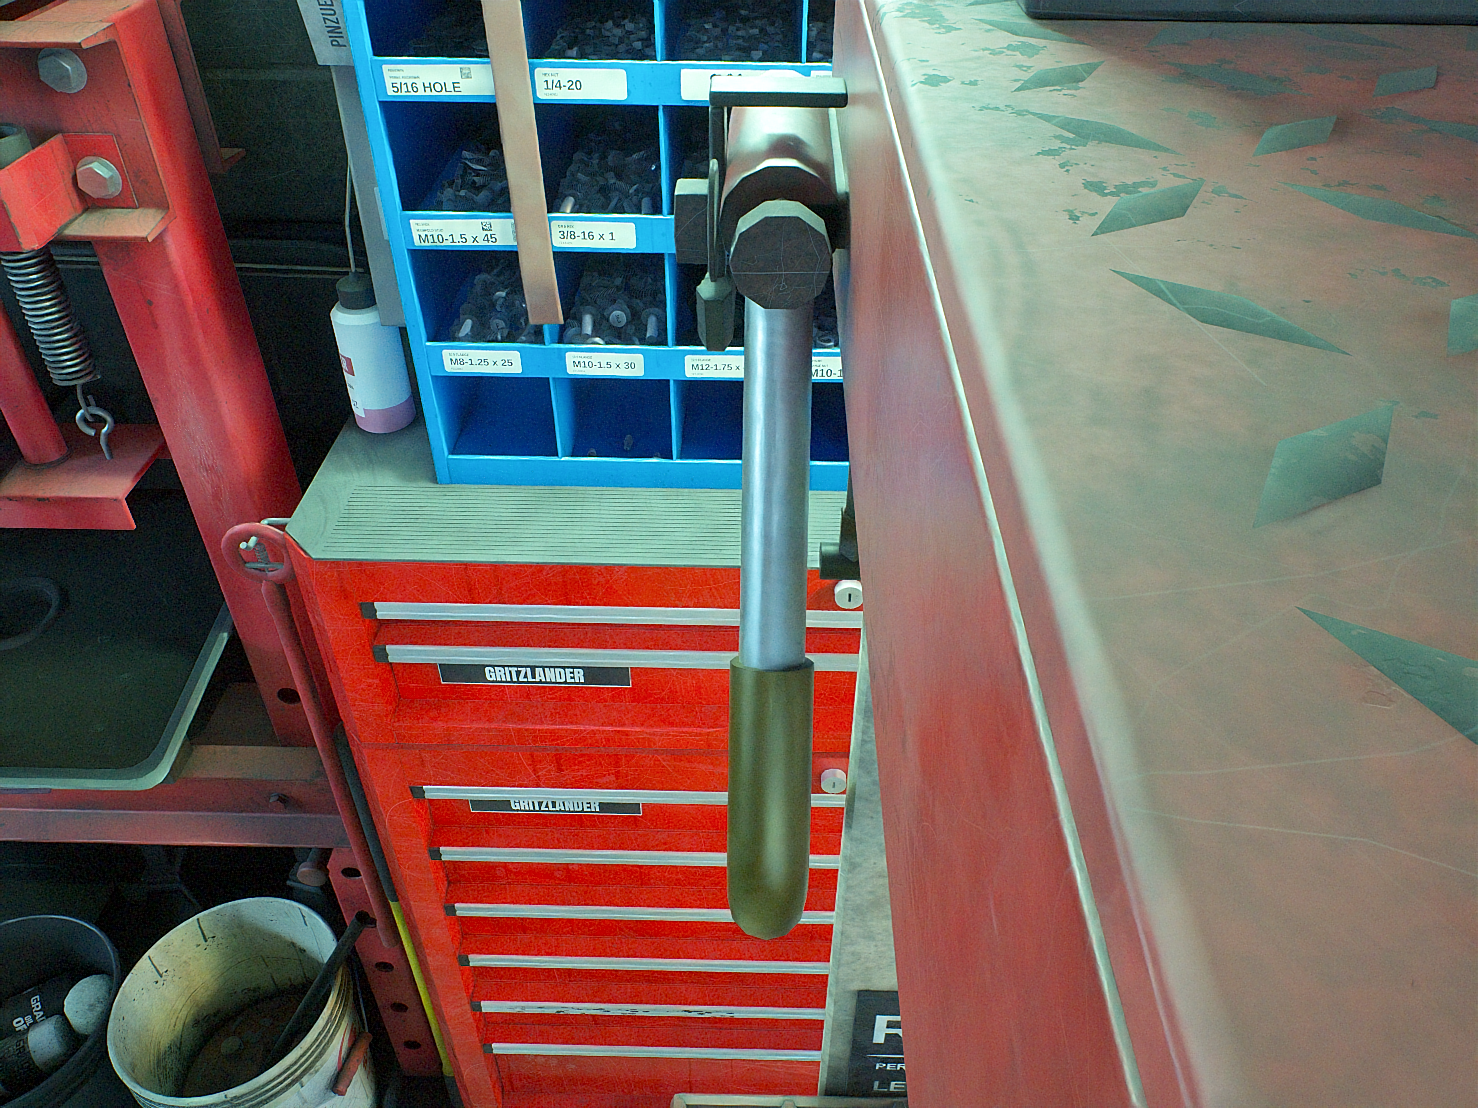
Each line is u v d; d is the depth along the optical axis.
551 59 0.802
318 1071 1.531
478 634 1.030
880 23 0.247
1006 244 0.146
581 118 1.088
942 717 0.145
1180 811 0.073
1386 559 0.094
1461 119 0.189
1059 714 0.088
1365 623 0.088
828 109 0.408
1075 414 0.113
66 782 1.084
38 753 1.166
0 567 1.348
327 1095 1.588
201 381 1.016
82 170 0.876
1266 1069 0.060
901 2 0.252
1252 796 0.074
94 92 0.853
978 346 0.128
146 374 1.013
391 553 0.950
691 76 0.803
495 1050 1.464
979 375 0.124
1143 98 0.196
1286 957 0.065
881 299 0.231
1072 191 0.161
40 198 0.847
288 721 1.295
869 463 0.251
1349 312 0.131
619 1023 1.474
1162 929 0.068
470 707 1.094
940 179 0.166
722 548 0.958
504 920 1.332
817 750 1.090
